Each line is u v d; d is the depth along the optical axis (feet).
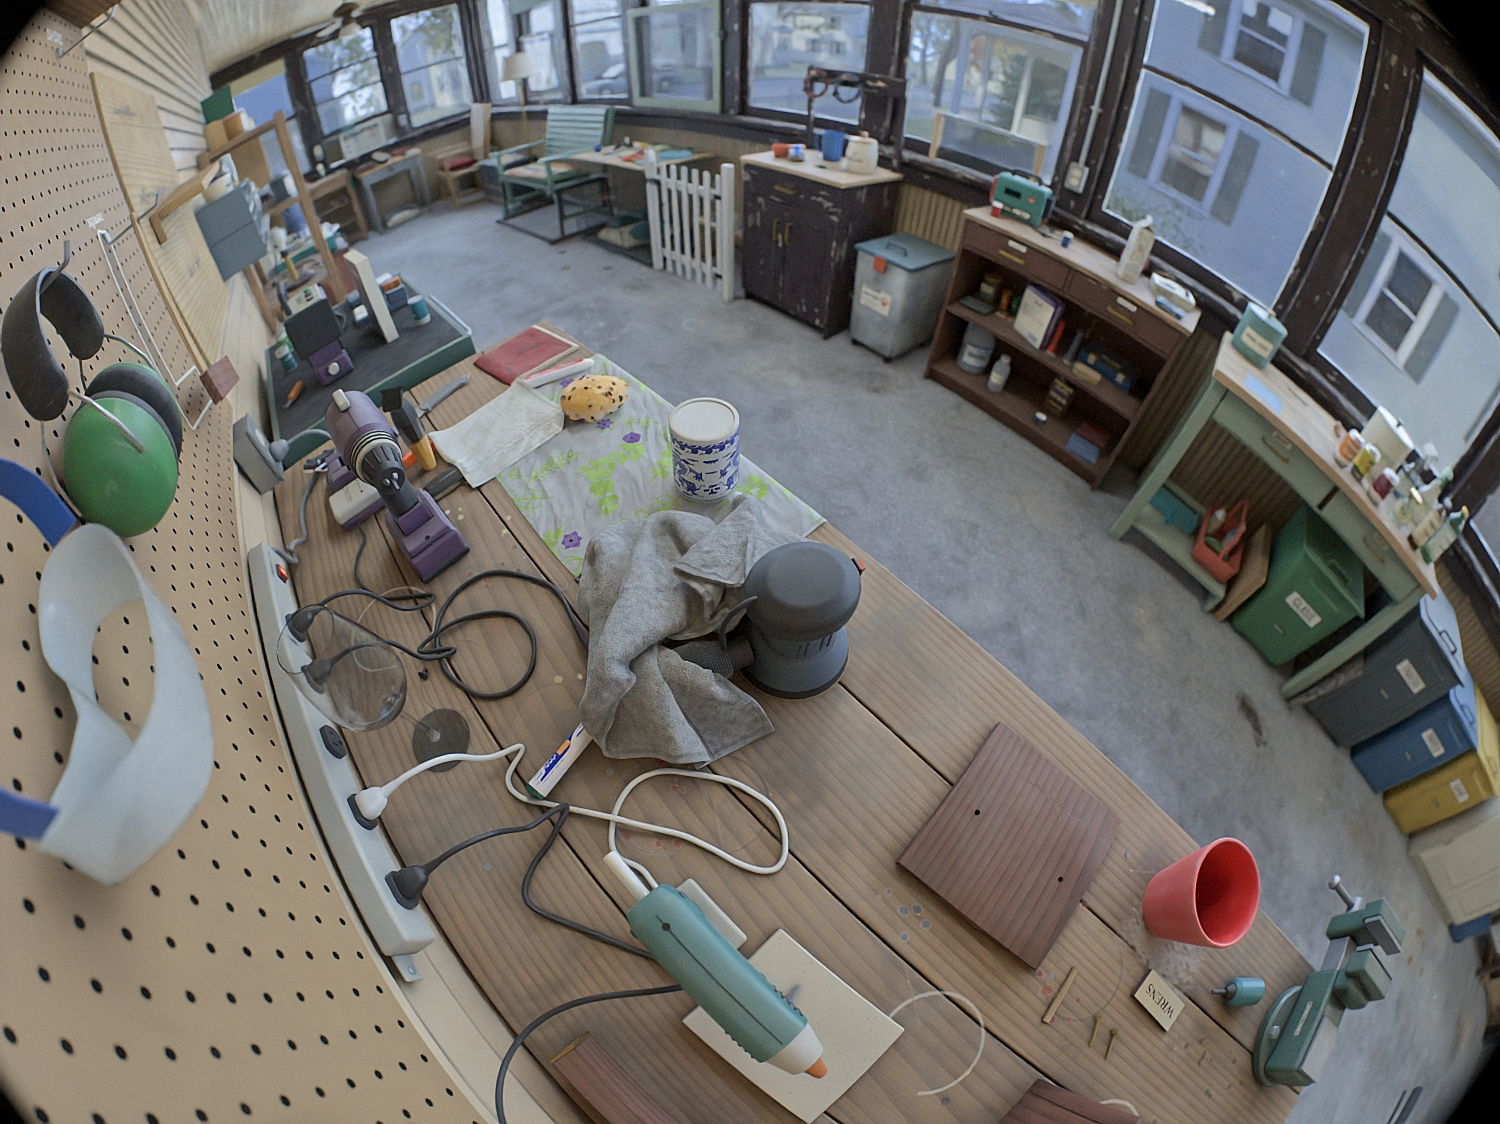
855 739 1.638
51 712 0.305
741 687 1.742
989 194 5.870
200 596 0.960
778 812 1.495
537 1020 0.902
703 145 9.043
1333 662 3.700
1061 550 5.787
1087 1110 0.687
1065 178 4.948
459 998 1.067
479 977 1.179
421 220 13.736
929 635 1.851
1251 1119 0.573
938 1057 1.057
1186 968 1.075
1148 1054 0.922
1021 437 6.943
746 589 1.487
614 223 10.552
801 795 1.539
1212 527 5.373
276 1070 0.323
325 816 1.060
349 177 12.129
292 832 0.826
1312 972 0.826
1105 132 4.091
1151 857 1.334
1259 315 3.526
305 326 2.360
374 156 11.660
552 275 9.852
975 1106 0.943
